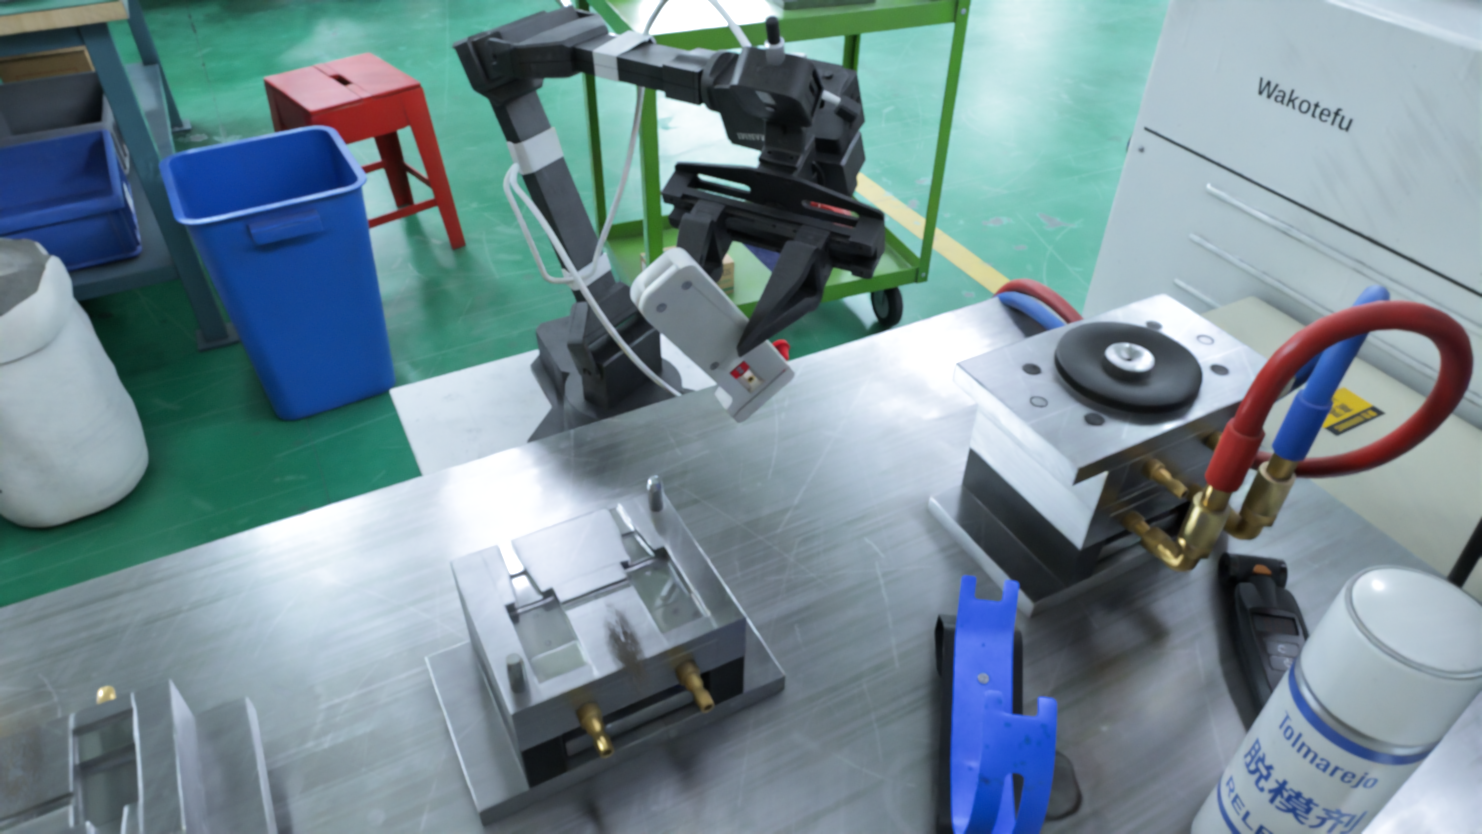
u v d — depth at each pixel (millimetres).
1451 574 709
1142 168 1269
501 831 550
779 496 764
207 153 1930
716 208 632
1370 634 405
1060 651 654
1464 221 941
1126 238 1328
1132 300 1352
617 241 2368
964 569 709
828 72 670
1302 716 445
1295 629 645
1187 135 1193
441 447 1060
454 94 3461
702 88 725
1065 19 4250
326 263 1875
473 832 549
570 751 564
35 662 631
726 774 580
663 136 3211
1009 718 475
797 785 575
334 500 1877
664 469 786
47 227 2015
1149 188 1269
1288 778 462
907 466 794
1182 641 662
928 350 920
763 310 596
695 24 1826
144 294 2425
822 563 711
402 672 631
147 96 2846
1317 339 502
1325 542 736
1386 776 432
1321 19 1006
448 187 2525
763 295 598
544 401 1125
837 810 564
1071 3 4434
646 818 558
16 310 1572
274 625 658
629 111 3368
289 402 2019
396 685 623
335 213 1824
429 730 599
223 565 698
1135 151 1271
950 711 585
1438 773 587
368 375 2081
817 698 622
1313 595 695
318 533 724
